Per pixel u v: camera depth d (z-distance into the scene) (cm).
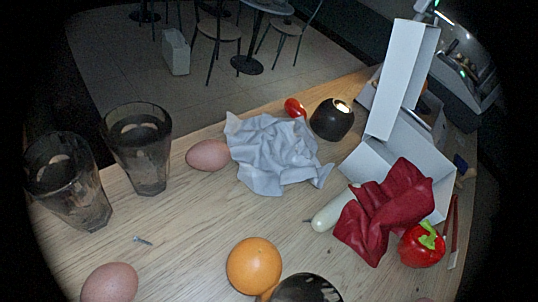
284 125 42.5
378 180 44.2
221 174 40.1
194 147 36.2
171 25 253.7
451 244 46.8
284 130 42.3
